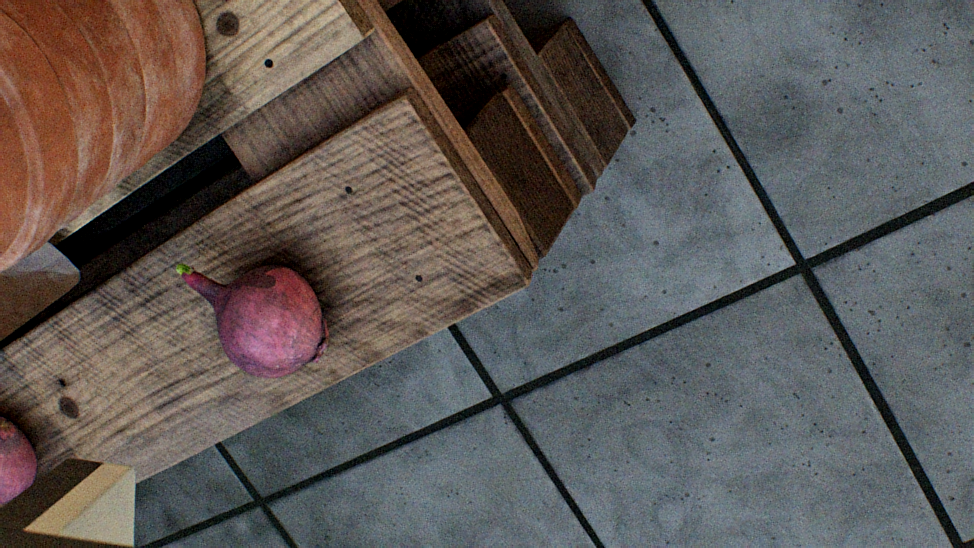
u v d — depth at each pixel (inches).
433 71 41.27
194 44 35.82
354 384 54.05
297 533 58.13
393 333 38.50
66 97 30.97
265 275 36.98
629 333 49.60
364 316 38.55
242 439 56.88
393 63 36.14
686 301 48.43
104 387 42.55
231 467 57.83
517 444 52.94
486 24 40.19
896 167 44.23
